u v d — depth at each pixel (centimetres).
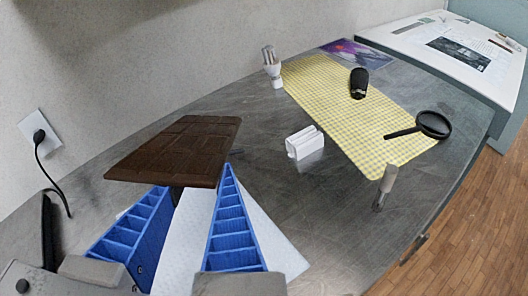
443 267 97.9
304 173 43.7
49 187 51.5
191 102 65.9
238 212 12.1
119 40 46.9
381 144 45.2
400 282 99.6
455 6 117.2
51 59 39.1
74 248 38.1
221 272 7.8
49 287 5.3
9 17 27.5
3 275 5.0
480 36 83.1
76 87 46.3
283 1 64.5
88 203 45.8
